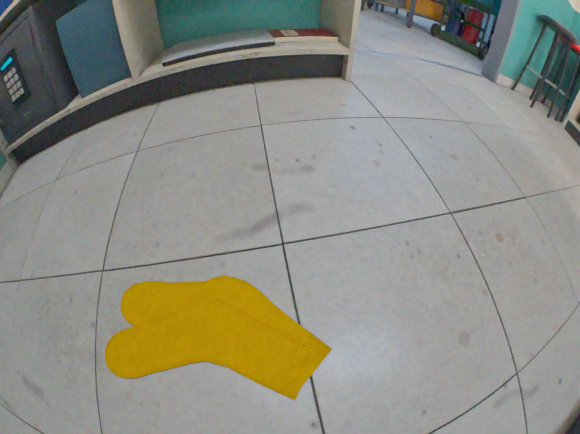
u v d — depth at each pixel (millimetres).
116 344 240
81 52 373
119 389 208
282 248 336
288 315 282
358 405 220
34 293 258
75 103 475
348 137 483
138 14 416
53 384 179
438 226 359
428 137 506
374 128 509
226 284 300
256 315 279
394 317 280
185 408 209
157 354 241
